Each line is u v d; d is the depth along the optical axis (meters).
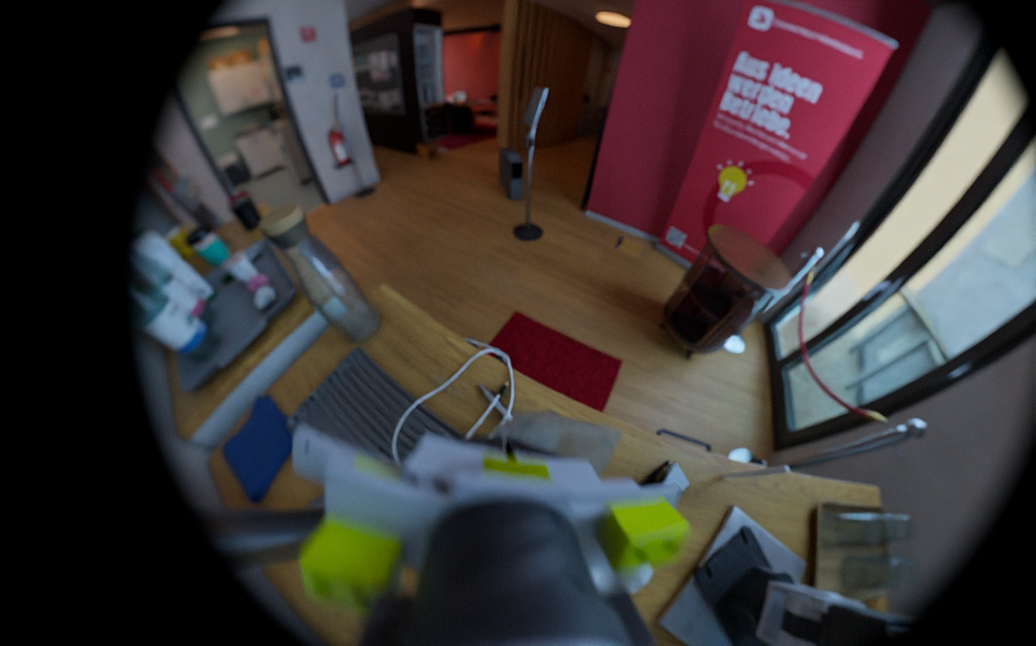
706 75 1.319
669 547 0.060
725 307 1.238
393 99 2.429
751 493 0.295
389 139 3.151
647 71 1.450
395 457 0.226
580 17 2.558
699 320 1.474
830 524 0.232
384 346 0.356
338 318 0.382
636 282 1.974
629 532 0.058
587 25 2.943
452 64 4.643
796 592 0.104
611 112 1.773
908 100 0.621
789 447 1.011
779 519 0.256
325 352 0.301
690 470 0.324
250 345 0.201
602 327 1.582
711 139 1.413
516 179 2.356
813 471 0.750
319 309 0.330
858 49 0.520
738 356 1.621
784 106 0.973
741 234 1.258
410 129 2.741
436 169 2.856
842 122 0.798
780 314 1.726
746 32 0.830
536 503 0.061
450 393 0.340
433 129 2.840
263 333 0.228
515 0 1.906
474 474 0.062
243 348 0.191
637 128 1.793
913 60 0.507
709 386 1.400
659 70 1.416
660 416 1.212
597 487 0.087
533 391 0.381
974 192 0.324
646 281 2.010
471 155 3.423
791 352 1.410
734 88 1.098
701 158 1.551
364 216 1.853
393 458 0.237
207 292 0.180
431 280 1.529
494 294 1.579
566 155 4.133
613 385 1.298
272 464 0.137
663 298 1.905
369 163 2.167
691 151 1.754
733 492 0.297
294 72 0.861
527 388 0.382
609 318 1.648
